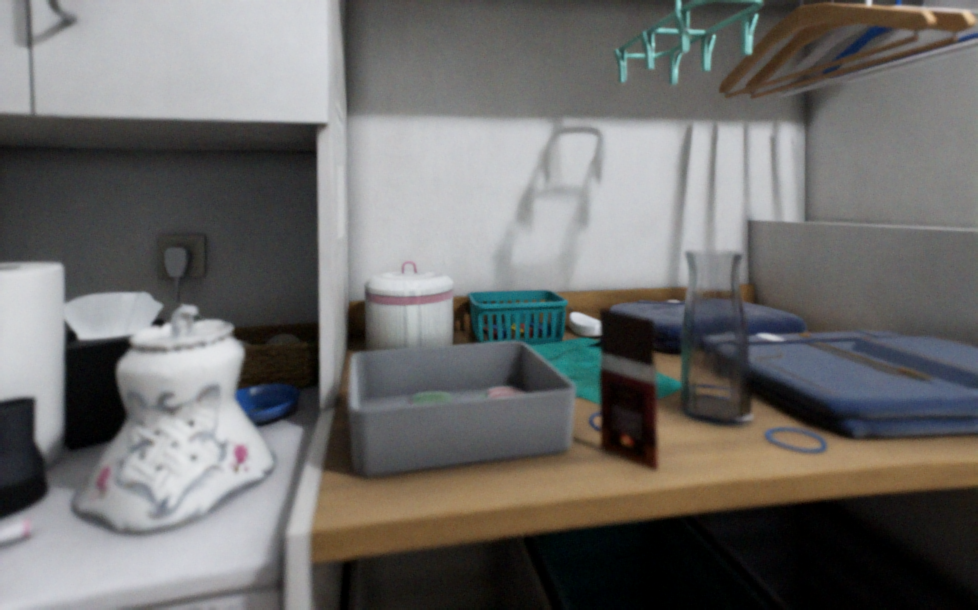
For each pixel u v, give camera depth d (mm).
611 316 554
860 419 590
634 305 1073
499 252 1110
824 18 848
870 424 586
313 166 1036
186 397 522
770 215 1234
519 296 1062
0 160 936
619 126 1161
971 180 919
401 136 1069
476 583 961
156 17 620
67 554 461
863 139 1106
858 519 968
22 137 799
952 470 546
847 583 969
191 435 524
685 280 1193
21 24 594
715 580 851
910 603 866
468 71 1095
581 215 1145
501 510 457
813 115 1227
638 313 1003
